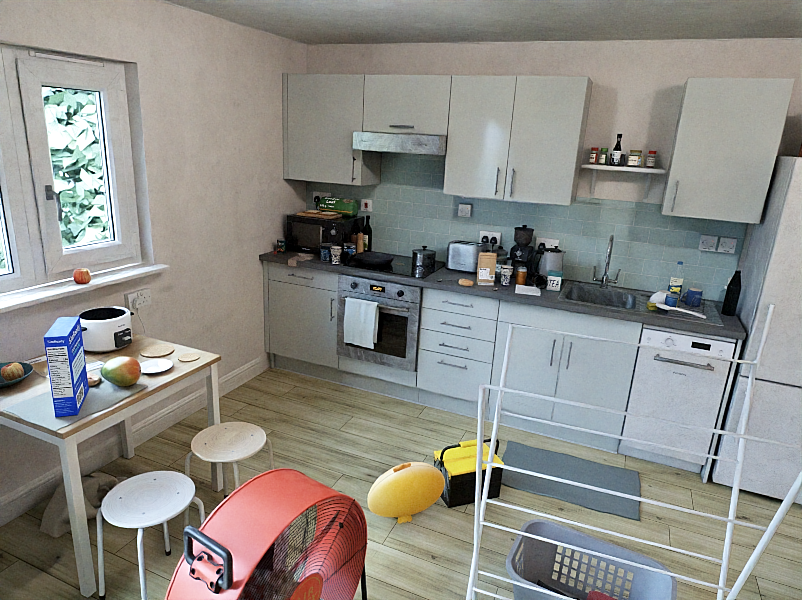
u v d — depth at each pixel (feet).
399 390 12.485
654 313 9.825
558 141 10.381
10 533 7.910
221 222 11.372
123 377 7.076
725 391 9.463
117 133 9.056
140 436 10.224
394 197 13.137
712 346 9.367
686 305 10.514
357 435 10.949
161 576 7.305
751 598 7.467
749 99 9.030
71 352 6.370
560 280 10.814
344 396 12.528
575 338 10.339
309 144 12.549
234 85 11.064
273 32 11.648
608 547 7.067
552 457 10.501
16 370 7.116
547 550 7.451
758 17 8.114
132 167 9.504
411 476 8.111
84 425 6.381
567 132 10.277
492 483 9.134
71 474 6.384
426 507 8.503
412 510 8.361
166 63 9.448
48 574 7.240
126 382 7.117
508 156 10.825
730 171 9.389
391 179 13.051
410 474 8.115
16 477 8.180
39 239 8.208
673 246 10.963
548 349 10.605
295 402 12.133
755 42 9.646
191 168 10.368
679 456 10.070
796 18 8.052
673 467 10.437
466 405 11.883
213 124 10.706
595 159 10.939
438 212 12.783
